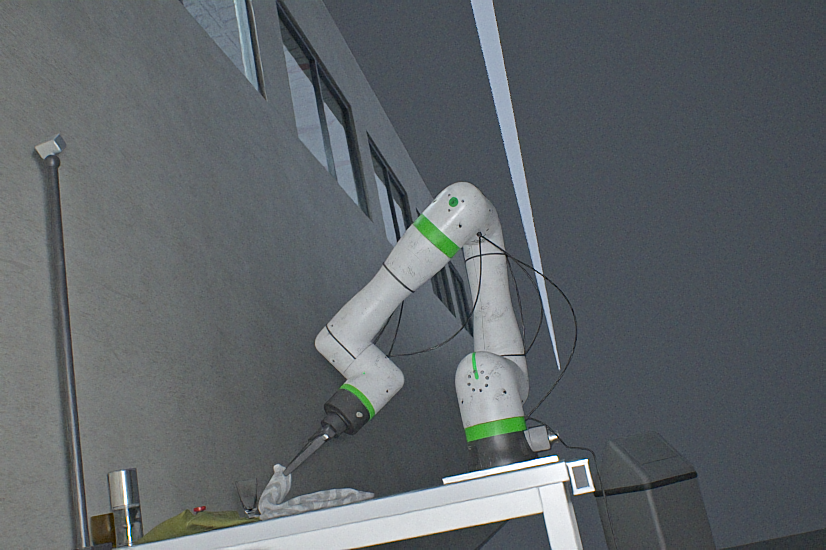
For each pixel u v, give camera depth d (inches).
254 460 137.10
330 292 215.77
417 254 71.22
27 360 83.62
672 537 138.20
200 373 124.49
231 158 162.88
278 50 223.07
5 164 87.84
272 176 188.40
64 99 103.58
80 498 47.87
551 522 41.54
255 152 179.79
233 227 154.52
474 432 66.37
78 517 47.53
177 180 133.52
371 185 320.40
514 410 66.46
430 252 71.13
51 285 91.13
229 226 152.51
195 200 139.12
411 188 447.28
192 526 55.95
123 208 112.60
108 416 96.23
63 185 98.60
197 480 114.81
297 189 207.75
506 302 76.32
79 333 94.42
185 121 143.14
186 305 125.43
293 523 43.74
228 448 127.91
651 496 139.06
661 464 144.31
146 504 99.76
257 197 173.53
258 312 156.90
